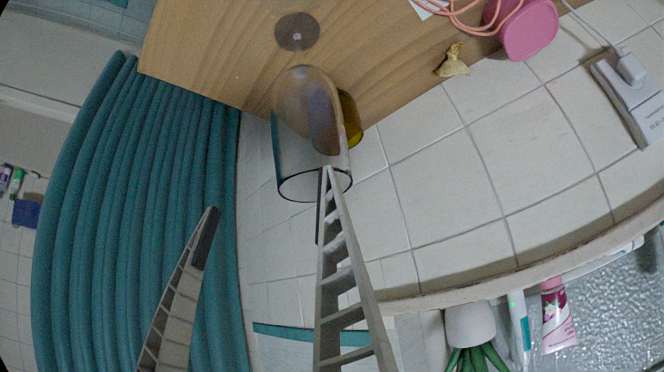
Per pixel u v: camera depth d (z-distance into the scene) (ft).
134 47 2.180
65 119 1.313
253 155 2.694
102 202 1.416
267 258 2.043
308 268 1.634
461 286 0.860
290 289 1.731
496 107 0.936
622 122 0.455
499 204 0.876
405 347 1.089
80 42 1.407
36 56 0.809
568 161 0.662
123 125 1.755
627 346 0.347
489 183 0.921
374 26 0.811
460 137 1.057
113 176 1.534
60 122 2.083
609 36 0.438
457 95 1.097
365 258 1.317
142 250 1.601
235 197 2.854
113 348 0.969
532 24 0.576
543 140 0.756
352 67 1.010
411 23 0.804
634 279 0.465
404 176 1.250
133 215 1.611
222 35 0.713
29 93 0.797
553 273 0.592
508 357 0.903
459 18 0.771
